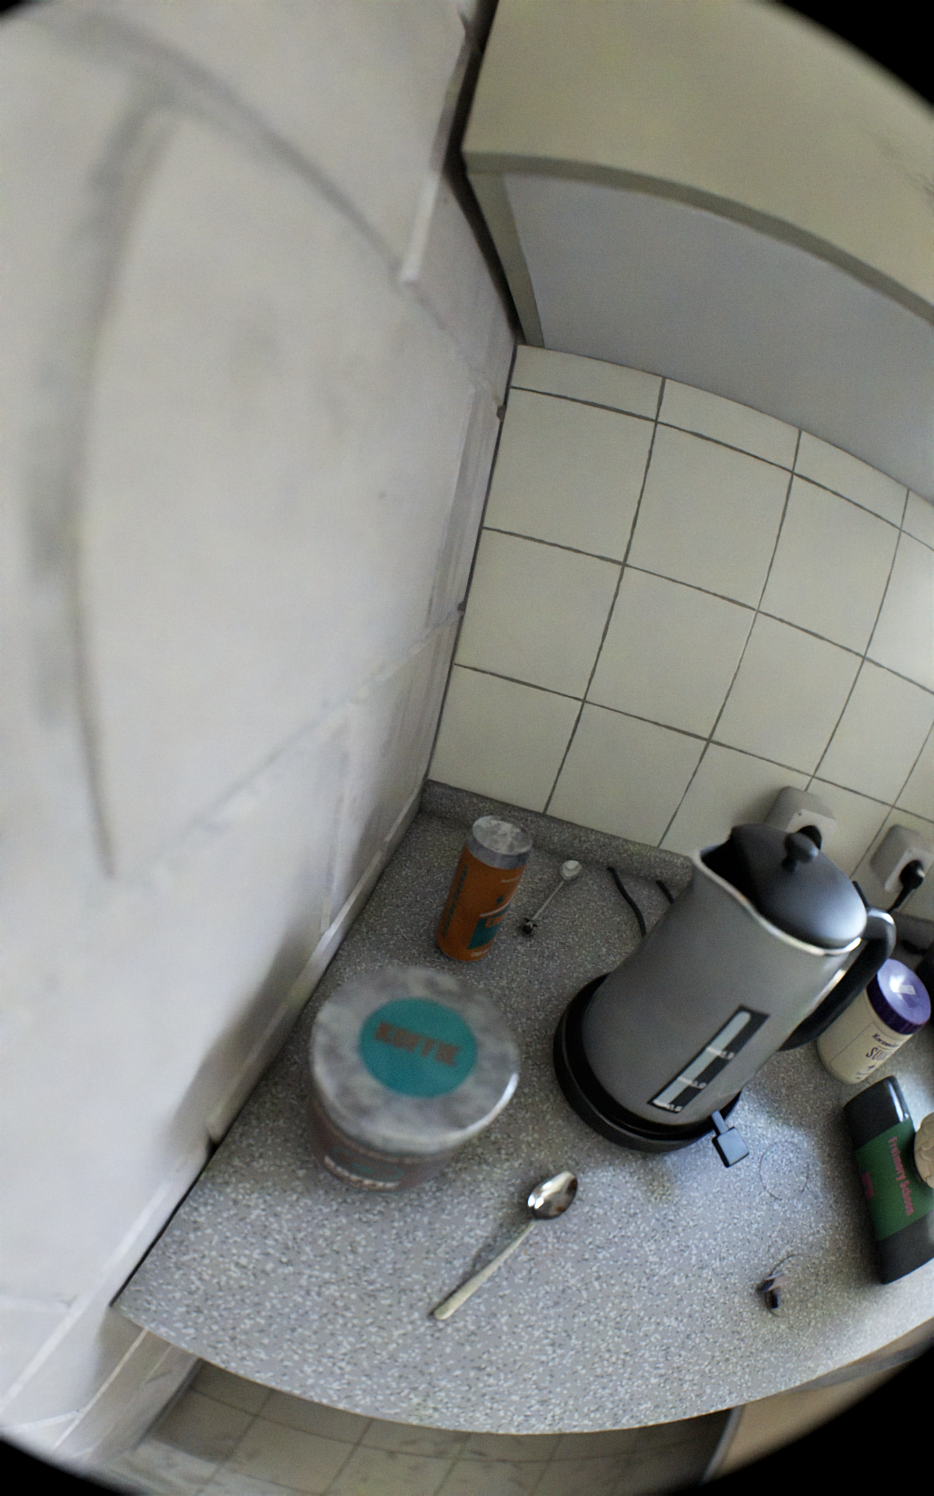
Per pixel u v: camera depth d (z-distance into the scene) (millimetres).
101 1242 118
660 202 121
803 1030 275
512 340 393
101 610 96
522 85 91
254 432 124
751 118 60
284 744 223
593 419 411
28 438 67
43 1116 95
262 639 167
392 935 444
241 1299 146
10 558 69
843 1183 183
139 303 69
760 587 415
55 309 57
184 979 171
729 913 235
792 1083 297
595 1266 179
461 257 208
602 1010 318
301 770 234
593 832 572
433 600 394
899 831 419
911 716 387
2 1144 77
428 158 136
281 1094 288
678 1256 174
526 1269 183
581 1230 207
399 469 238
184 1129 194
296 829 249
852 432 275
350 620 240
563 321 316
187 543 116
